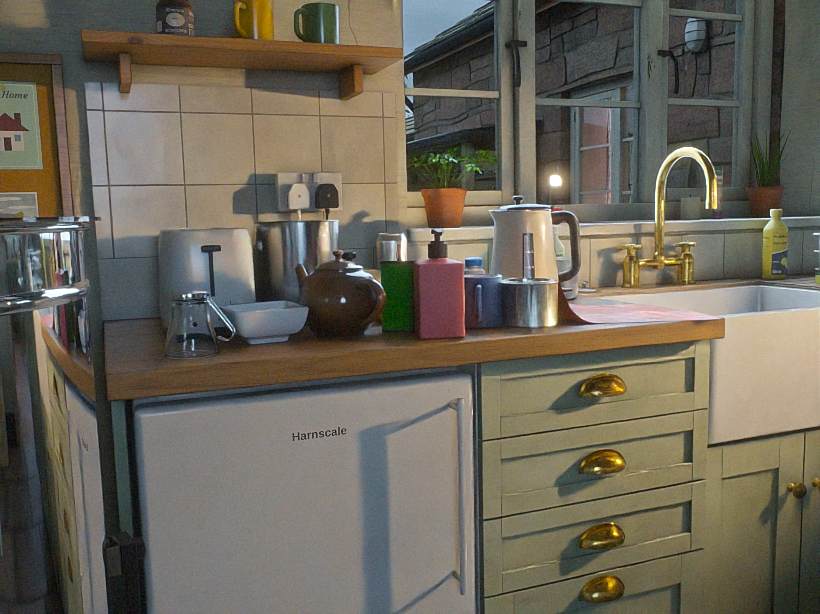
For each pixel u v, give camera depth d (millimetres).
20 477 622
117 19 1596
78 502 697
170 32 1534
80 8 1567
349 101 1782
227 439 1182
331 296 1300
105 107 1594
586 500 1453
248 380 1147
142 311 1663
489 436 1351
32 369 633
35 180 1557
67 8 1559
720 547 1644
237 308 1364
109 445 1678
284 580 1240
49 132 1557
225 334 1409
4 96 1520
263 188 1731
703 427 1529
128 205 1631
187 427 1157
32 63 1529
